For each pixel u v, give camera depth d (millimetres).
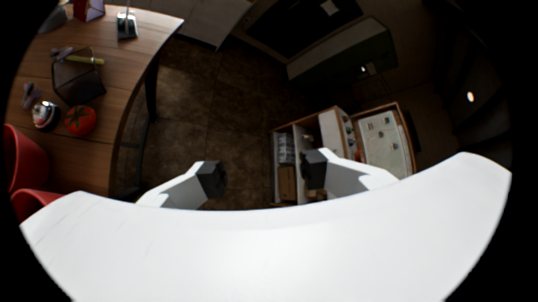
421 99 1938
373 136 993
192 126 1107
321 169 57
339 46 1390
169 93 1023
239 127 1409
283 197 1334
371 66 1501
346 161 51
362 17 988
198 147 1101
